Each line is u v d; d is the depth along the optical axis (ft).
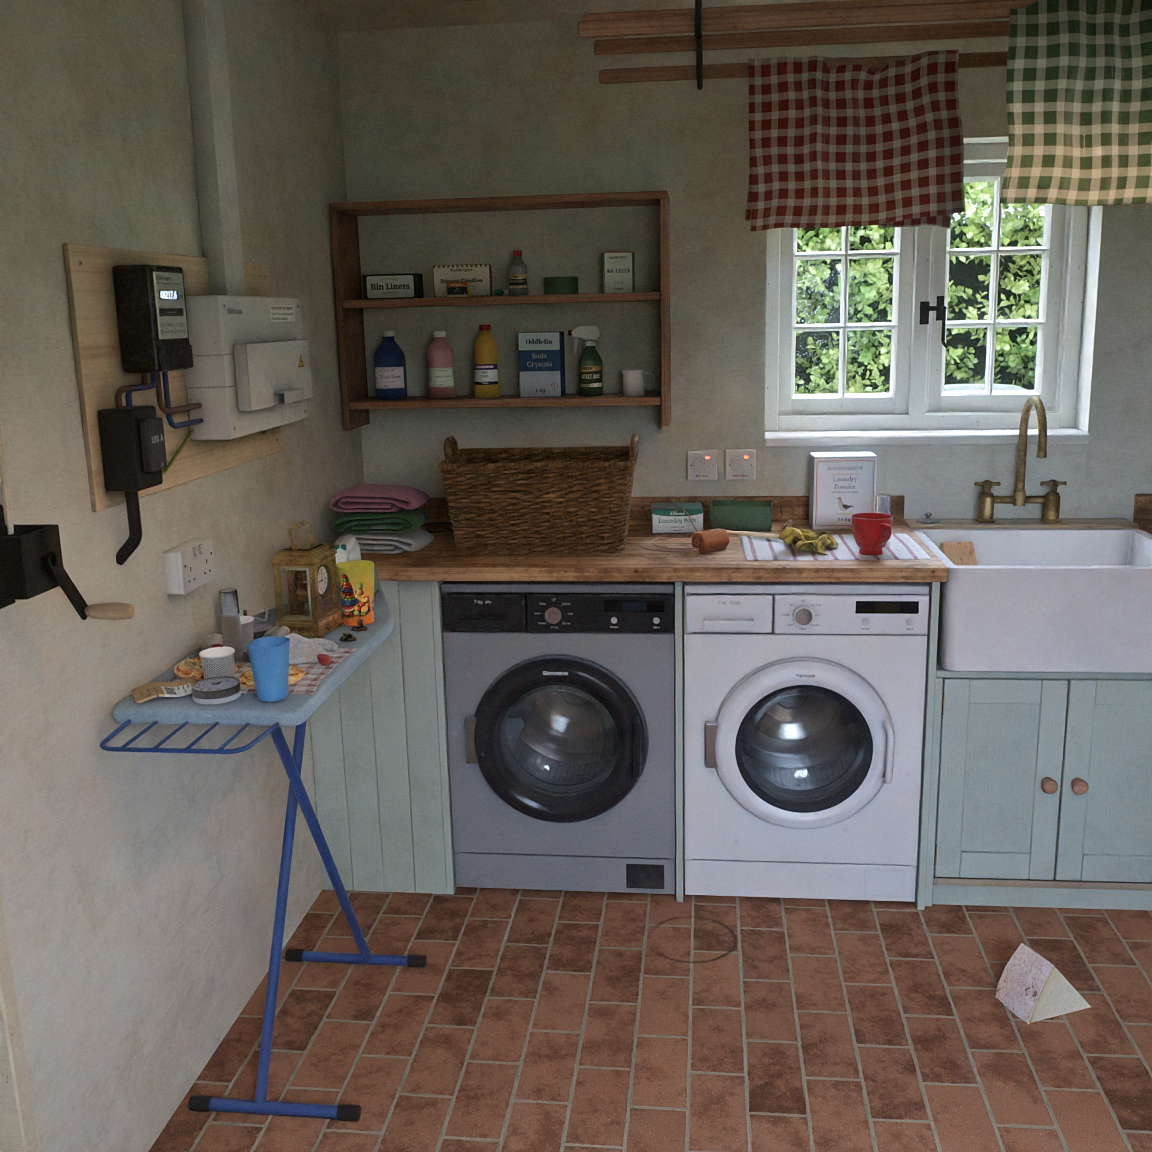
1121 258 10.275
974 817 9.523
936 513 10.945
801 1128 7.108
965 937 9.220
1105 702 9.172
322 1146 7.050
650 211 10.648
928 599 9.116
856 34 6.999
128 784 6.810
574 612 9.463
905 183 7.414
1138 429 10.573
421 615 9.598
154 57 7.103
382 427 11.372
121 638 6.730
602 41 7.173
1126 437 10.600
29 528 5.547
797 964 8.905
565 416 11.145
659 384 10.978
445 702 9.794
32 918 5.827
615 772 9.623
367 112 10.741
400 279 10.617
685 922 9.565
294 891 9.566
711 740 9.478
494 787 9.735
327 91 10.363
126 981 6.778
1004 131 10.160
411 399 10.814
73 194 6.200
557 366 10.613
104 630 6.539
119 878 6.702
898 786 9.485
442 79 10.603
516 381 11.126
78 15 6.233
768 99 7.432
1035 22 5.977
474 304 10.364
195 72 7.543
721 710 9.455
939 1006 8.316
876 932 9.332
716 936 9.337
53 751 6.023
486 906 9.904
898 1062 7.708
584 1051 7.914
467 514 9.677
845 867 9.696
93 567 6.420
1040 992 8.053
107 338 6.488
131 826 6.845
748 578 9.086
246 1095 7.534
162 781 7.239
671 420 11.039
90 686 6.389
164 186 7.248
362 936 8.795
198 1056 7.740
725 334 10.810
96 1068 6.436
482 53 10.514
